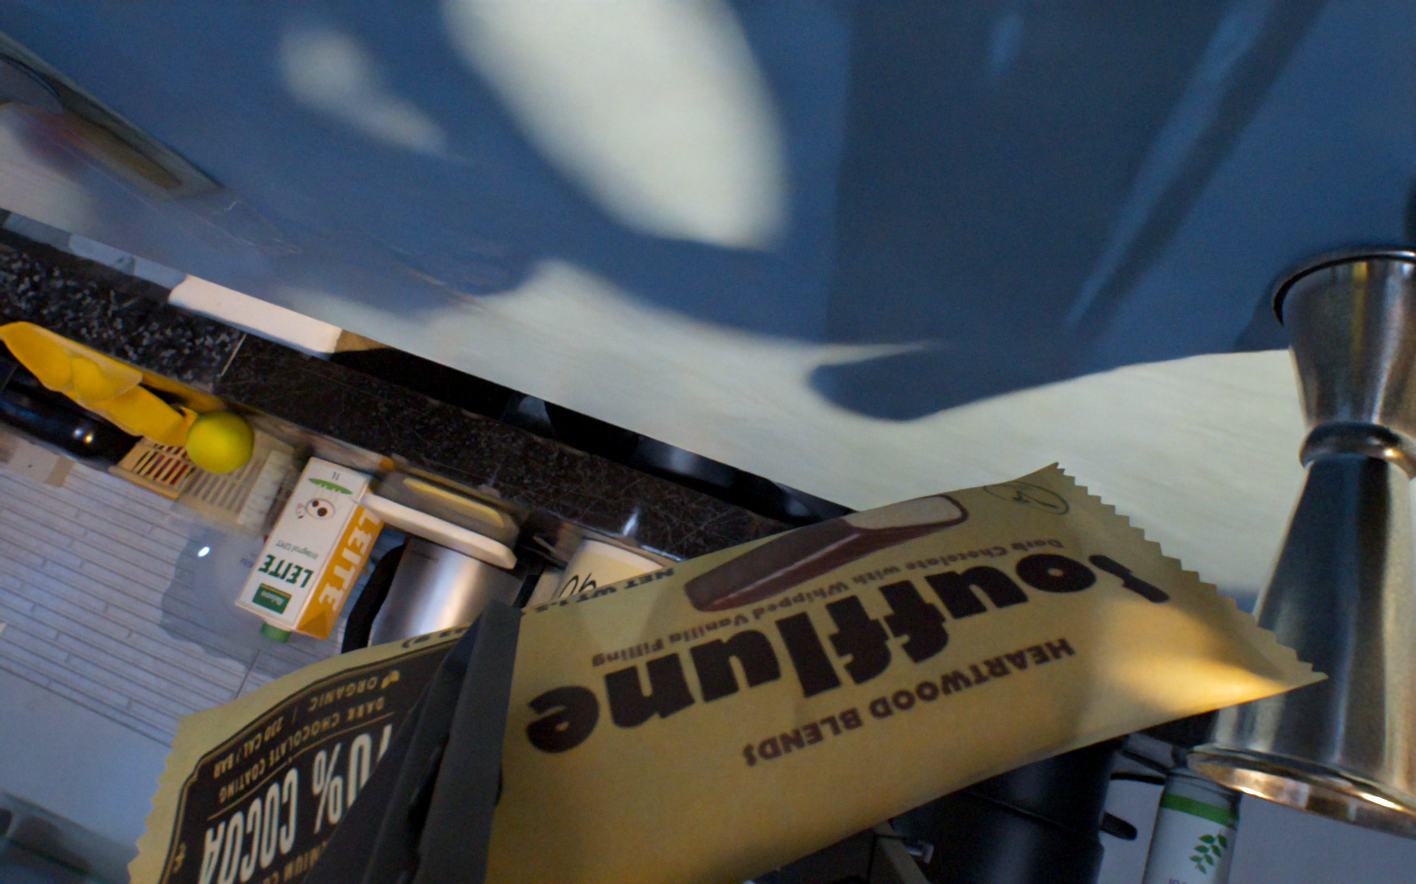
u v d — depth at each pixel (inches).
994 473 15.39
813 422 16.23
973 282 10.26
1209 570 15.99
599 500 33.16
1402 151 6.55
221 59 11.69
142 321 35.57
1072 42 6.81
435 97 10.74
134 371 36.49
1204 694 4.39
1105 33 6.62
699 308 13.48
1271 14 5.96
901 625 4.82
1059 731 4.35
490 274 15.24
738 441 18.87
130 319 35.60
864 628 4.86
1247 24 6.10
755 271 11.81
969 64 7.37
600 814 4.30
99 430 45.37
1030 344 11.07
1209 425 11.33
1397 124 6.36
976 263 9.90
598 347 16.63
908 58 7.55
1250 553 14.61
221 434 35.46
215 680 53.33
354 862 4.06
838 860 4.55
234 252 19.26
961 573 5.13
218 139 14.10
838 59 7.84
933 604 4.91
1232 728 6.72
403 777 3.61
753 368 14.89
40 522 56.42
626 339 15.74
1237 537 14.21
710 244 11.59
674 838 4.16
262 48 11.08
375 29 9.89
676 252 12.12
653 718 4.65
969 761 4.28
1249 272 8.45
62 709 52.94
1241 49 6.30
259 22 10.56
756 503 48.64
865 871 4.29
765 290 12.20
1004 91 7.50
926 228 9.63
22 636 54.04
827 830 4.19
